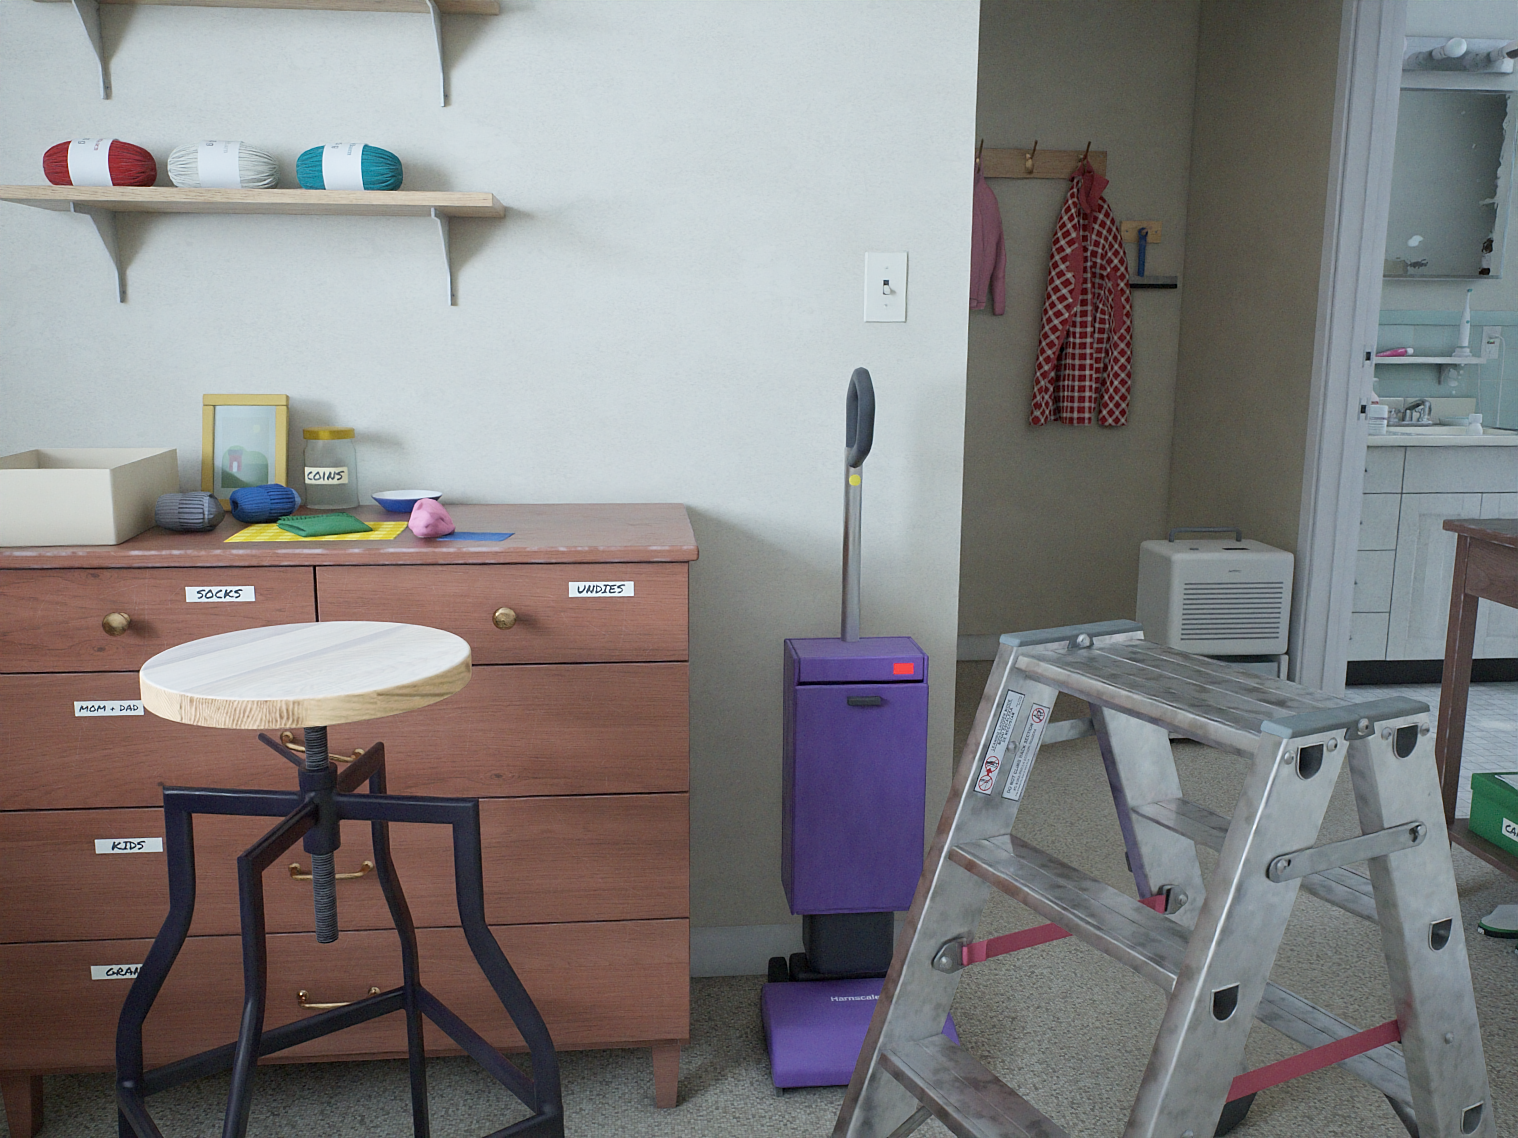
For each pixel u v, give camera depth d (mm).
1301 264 3606
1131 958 1281
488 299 2073
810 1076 1948
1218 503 4129
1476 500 4099
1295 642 3638
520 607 1730
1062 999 2244
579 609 1738
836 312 2131
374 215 2026
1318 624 3597
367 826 1764
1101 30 4202
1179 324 4403
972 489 4437
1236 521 4009
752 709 2240
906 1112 1581
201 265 2022
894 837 2039
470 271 2063
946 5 2060
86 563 1650
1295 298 3641
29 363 2023
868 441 1939
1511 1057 2074
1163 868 1720
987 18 4160
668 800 1799
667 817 1804
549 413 2115
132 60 1959
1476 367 4531
